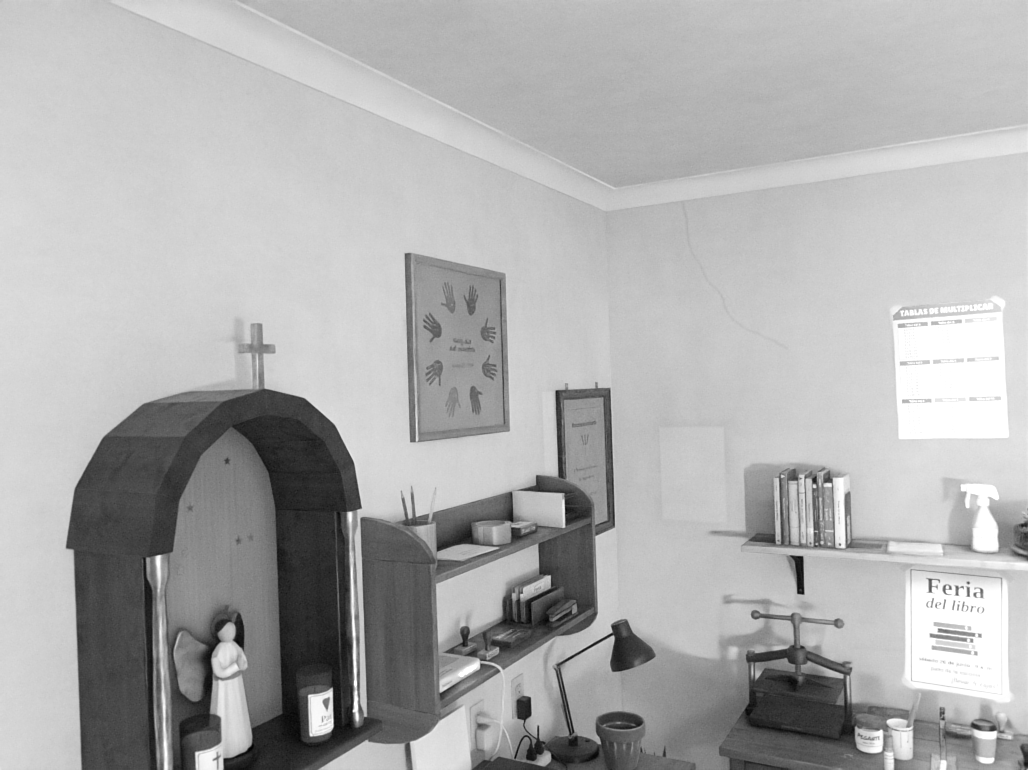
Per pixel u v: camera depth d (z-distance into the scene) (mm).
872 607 2714
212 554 1486
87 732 1257
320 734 1467
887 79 2014
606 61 1840
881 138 2523
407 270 2022
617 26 1660
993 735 2318
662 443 3050
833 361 2757
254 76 1618
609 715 2459
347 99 1848
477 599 2273
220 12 1510
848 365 2735
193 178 1484
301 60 1711
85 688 1258
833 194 2747
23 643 1199
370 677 1846
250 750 1458
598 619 2979
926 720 2643
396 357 1987
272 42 1632
